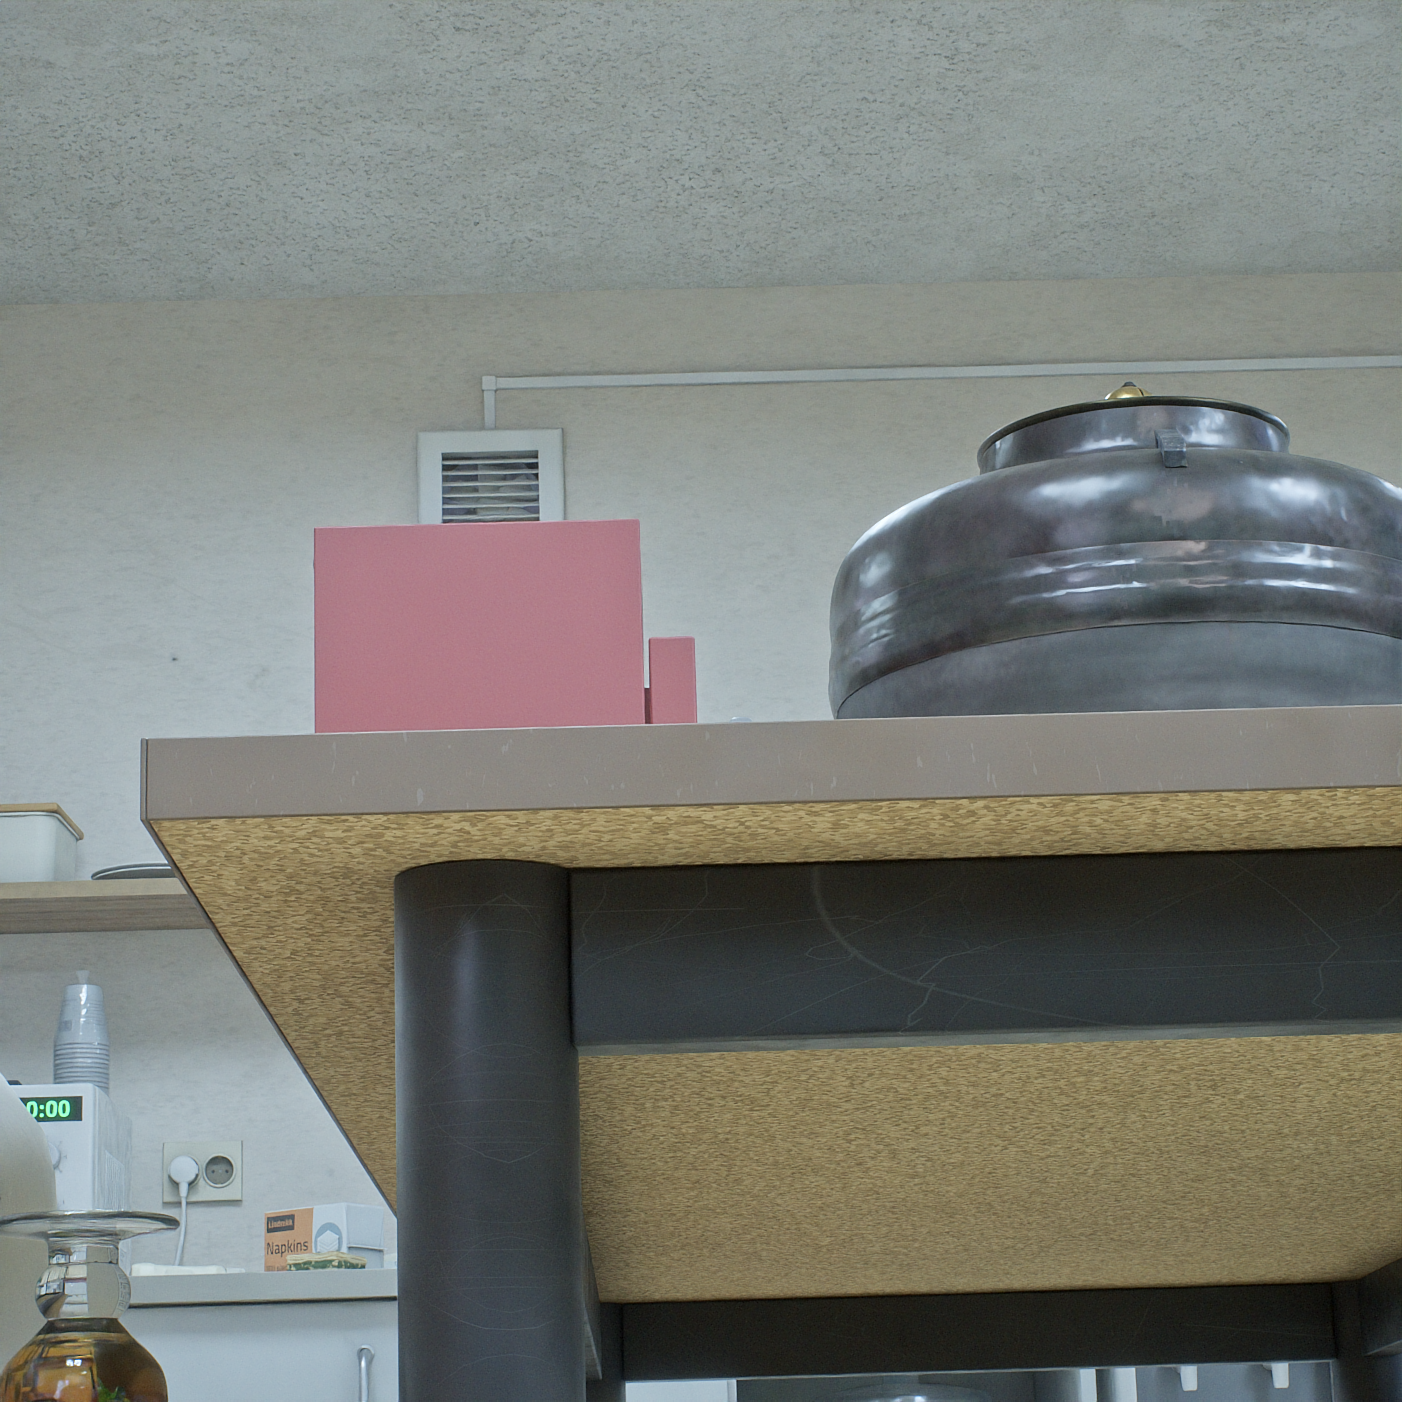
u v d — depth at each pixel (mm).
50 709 5061
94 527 5129
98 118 4586
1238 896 1174
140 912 4858
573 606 1308
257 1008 4959
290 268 5106
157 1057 4940
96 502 5138
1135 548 1336
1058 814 1120
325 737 1094
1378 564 1359
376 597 1308
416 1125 1144
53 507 5135
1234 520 1339
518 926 1154
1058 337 5220
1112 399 1418
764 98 4589
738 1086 1659
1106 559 1336
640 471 5161
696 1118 1758
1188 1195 2146
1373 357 5206
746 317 5221
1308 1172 2052
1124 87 4591
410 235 5000
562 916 1167
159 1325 4262
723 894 1172
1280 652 1332
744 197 4905
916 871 1175
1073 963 1168
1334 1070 1668
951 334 5219
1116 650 1330
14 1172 1427
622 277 5180
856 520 5146
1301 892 1175
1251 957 1169
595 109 4606
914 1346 2718
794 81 4542
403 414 5177
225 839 1118
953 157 4793
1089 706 1331
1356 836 1166
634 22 4361
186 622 5095
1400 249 5168
